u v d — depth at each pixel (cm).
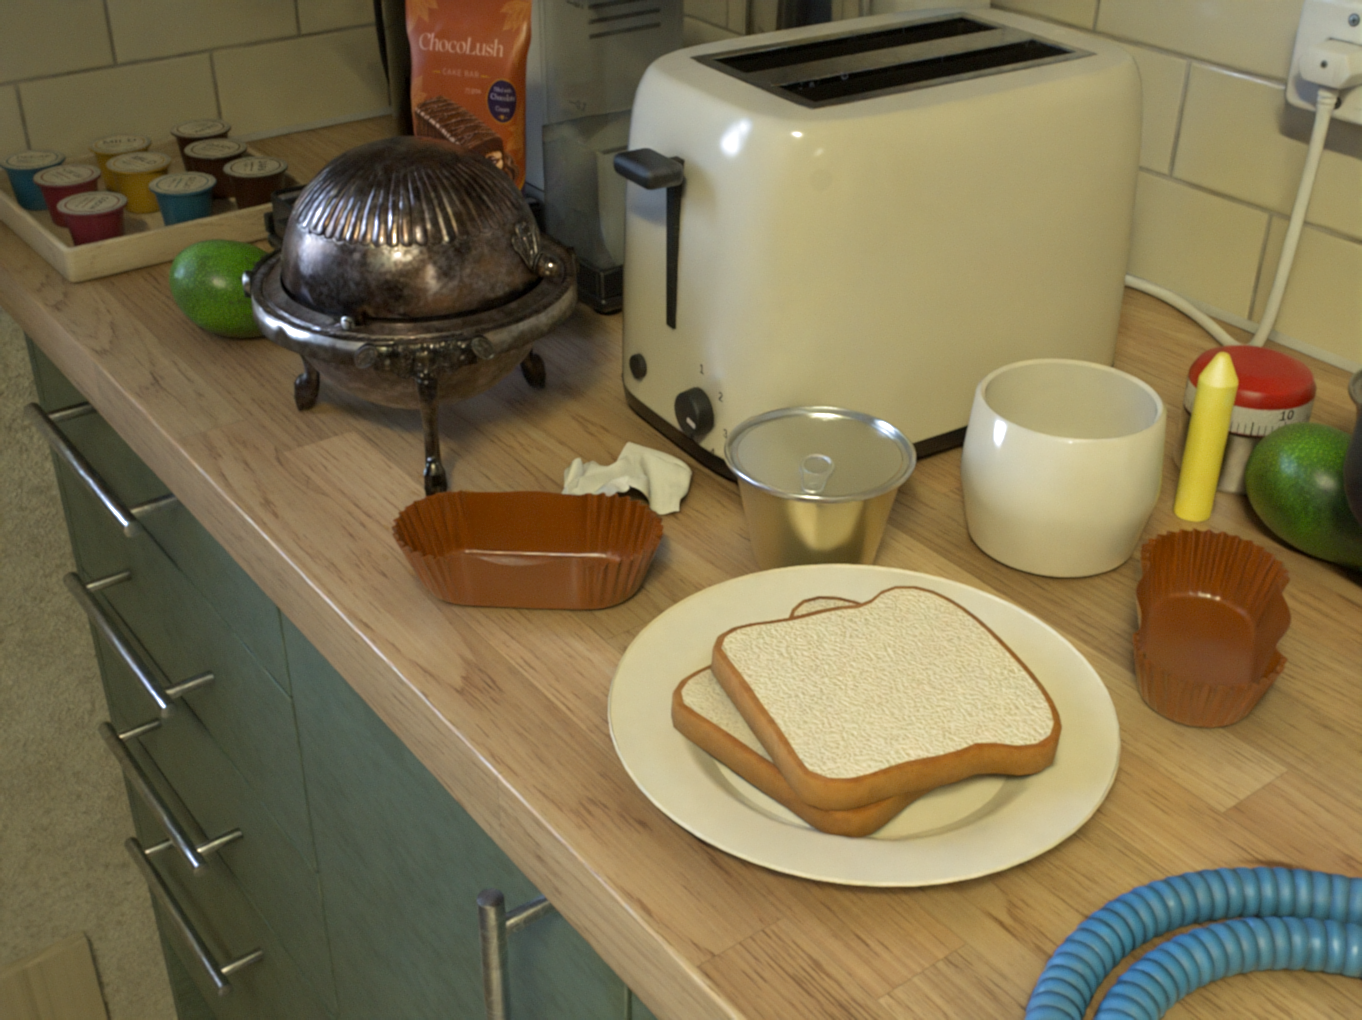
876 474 70.6
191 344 95.0
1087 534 71.3
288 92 128.8
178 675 117.3
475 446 84.3
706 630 67.2
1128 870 57.2
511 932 67.9
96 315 98.5
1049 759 59.0
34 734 140.5
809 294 74.3
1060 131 77.9
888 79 79.5
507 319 76.5
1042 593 72.6
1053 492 70.5
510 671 67.2
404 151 76.9
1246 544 71.0
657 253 79.8
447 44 89.4
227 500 79.6
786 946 54.0
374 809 88.6
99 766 146.0
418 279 74.7
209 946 139.0
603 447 84.3
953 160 74.8
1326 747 63.3
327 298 75.8
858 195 72.7
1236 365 79.2
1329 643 69.4
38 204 112.0
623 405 88.5
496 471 82.0
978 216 77.1
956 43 82.5
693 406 78.5
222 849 123.0
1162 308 100.6
